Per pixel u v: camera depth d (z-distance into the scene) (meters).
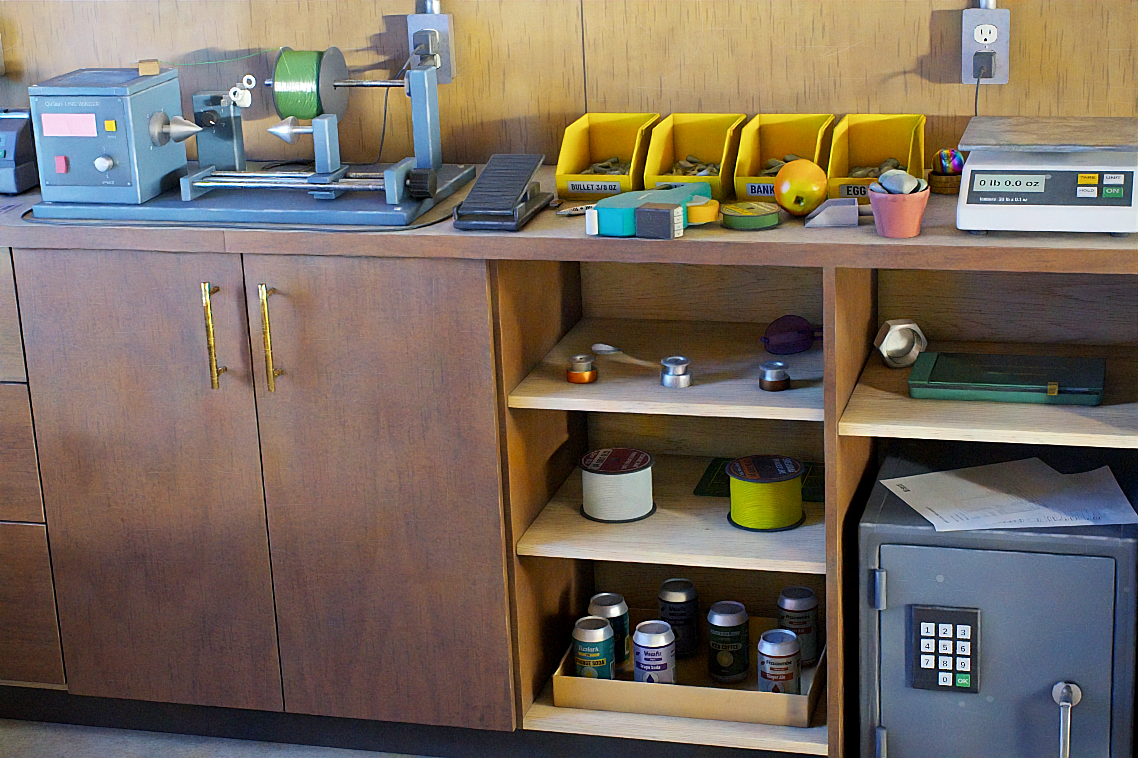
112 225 3.248
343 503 3.293
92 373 3.343
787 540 3.232
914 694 3.186
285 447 3.291
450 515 3.249
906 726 3.206
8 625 3.534
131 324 3.298
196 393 3.304
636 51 3.445
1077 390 3.072
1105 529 3.060
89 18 3.689
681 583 3.522
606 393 3.187
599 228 3.032
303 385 3.249
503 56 3.508
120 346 3.315
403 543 3.286
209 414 3.309
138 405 3.339
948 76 3.323
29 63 3.746
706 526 3.302
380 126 3.604
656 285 3.545
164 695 3.492
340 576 3.334
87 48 3.707
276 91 3.392
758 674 3.313
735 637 3.393
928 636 3.141
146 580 3.434
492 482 3.213
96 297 3.300
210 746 3.542
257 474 3.319
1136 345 3.360
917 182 2.951
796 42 3.371
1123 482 3.236
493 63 3.517
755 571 3.654
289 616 3.382
